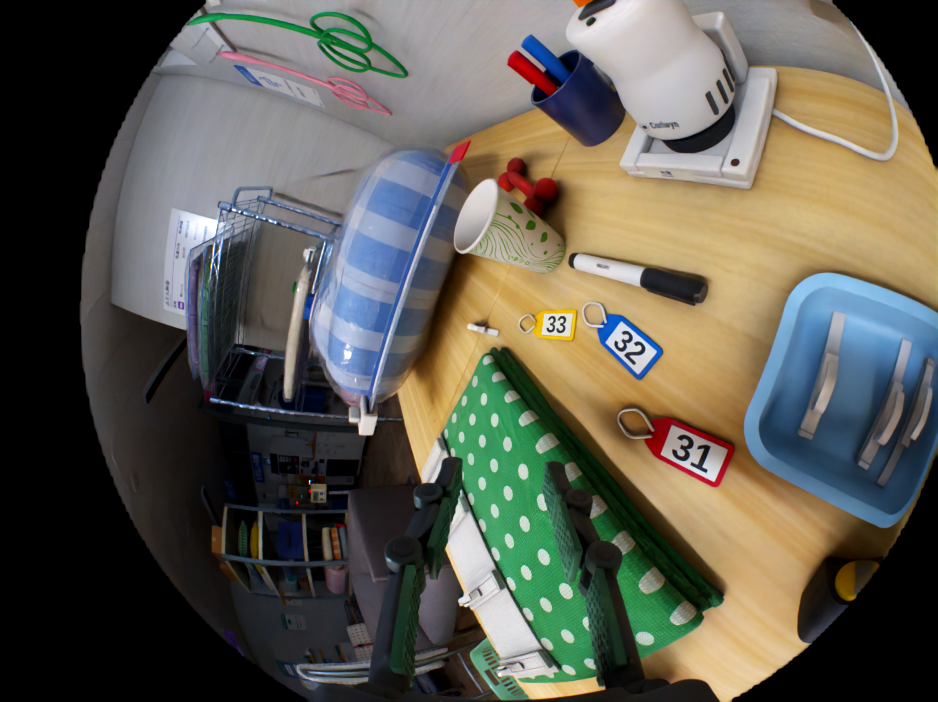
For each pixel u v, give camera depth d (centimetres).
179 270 81.5
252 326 117.8
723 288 16.2
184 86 42.0
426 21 28.0
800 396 10.9
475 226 28.9
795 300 10.7
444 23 28.0
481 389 29.2
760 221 14.7
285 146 95.7
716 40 11.7
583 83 22.0
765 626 6.0
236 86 65.6
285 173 101.2
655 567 12.1
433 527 9.8
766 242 14.2
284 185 103.3
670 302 19.2
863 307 8.0
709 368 15.9
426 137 93.1
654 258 20.9
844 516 6.2
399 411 286.5
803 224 12.2
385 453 304.5
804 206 12.2
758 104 12.6
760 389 11.3
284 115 88.5
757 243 14.7
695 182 19.0
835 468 7.8
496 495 22.9
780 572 7.8
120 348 58.2
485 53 33.6
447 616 84.6
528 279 33.7
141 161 40.8
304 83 62.8
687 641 9.3
